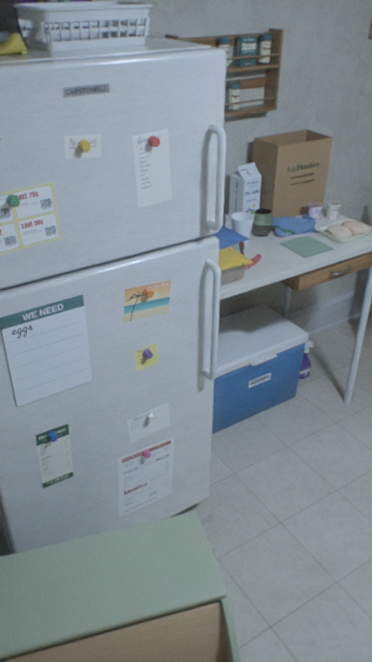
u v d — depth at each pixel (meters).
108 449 1.792
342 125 2.762
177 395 1.851
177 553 1.514
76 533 1.895
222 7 2.146
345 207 3.051
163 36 2.074
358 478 2.431
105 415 1.717
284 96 2.494
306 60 2.469
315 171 2.491
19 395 1.506
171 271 1.597
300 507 2.300
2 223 1.270
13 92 1.157
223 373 2.481
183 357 1.784
